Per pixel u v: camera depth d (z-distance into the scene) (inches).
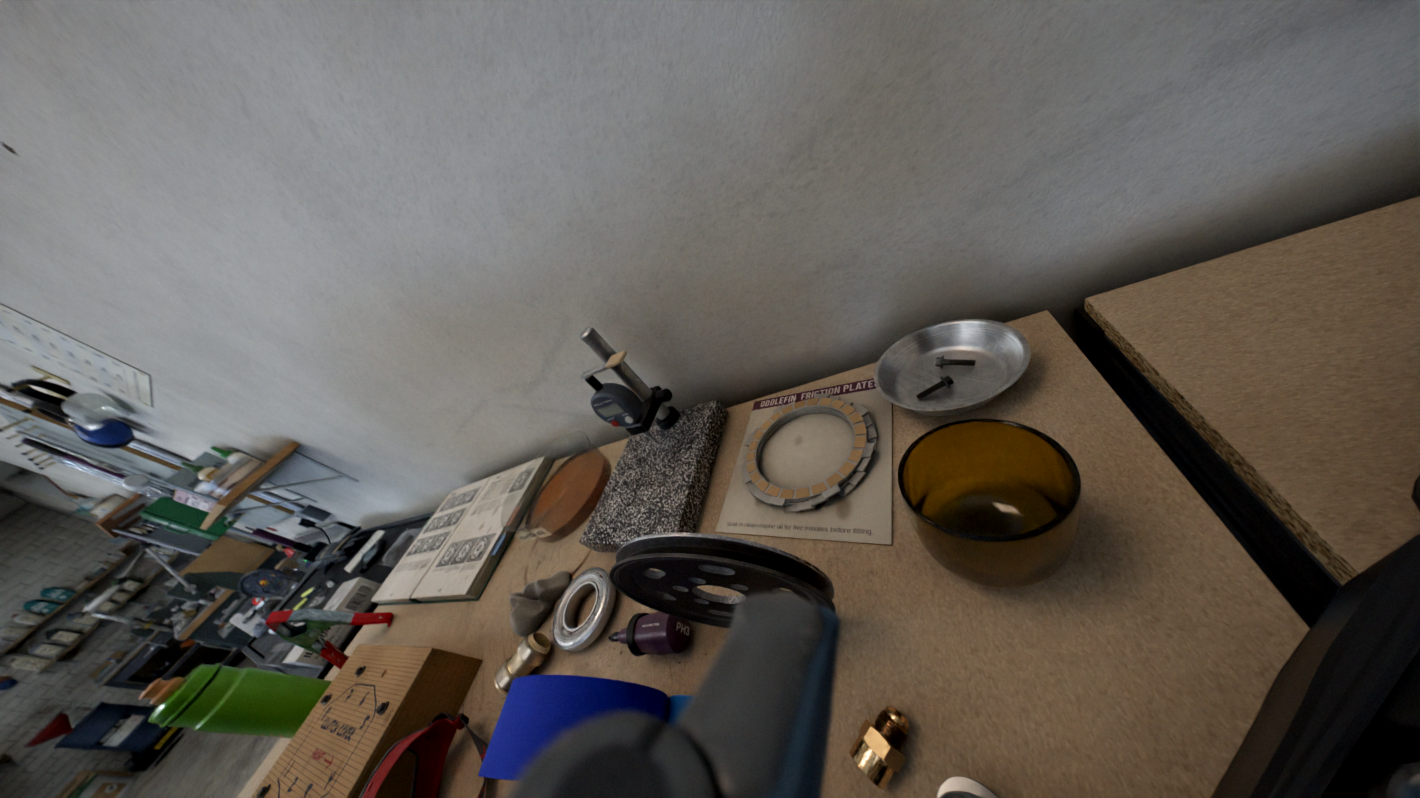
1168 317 10.22
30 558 150.56
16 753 140.20
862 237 12.70
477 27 10.40
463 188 14.07
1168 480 8.06
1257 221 10.39
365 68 11.67
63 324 28.47
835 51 9.42
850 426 13.85
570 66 10.67
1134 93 9.00
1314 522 6.61
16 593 146.75
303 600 48.11
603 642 14.03
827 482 12.37
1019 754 6.78
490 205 14.39
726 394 20.14
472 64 11.07
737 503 14.67
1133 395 10.84
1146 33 8.29
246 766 100.48
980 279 13.01
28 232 20.91
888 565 10.13
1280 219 10.27
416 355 22.82
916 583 9.48
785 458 14.79
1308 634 5.79
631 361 19.58
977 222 11.71
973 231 11.92
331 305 20.74
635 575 9.11
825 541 11.62
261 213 16.78
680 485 15.64
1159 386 9.62
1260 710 5.68
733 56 9.85
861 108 10.16
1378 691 4.46
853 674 8.98
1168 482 8.04
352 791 12.89
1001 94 9.45
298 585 58.46
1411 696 4.60
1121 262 11.79
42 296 25.91
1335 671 4.69
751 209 12.69
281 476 49.44
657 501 15.82
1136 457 8.62
